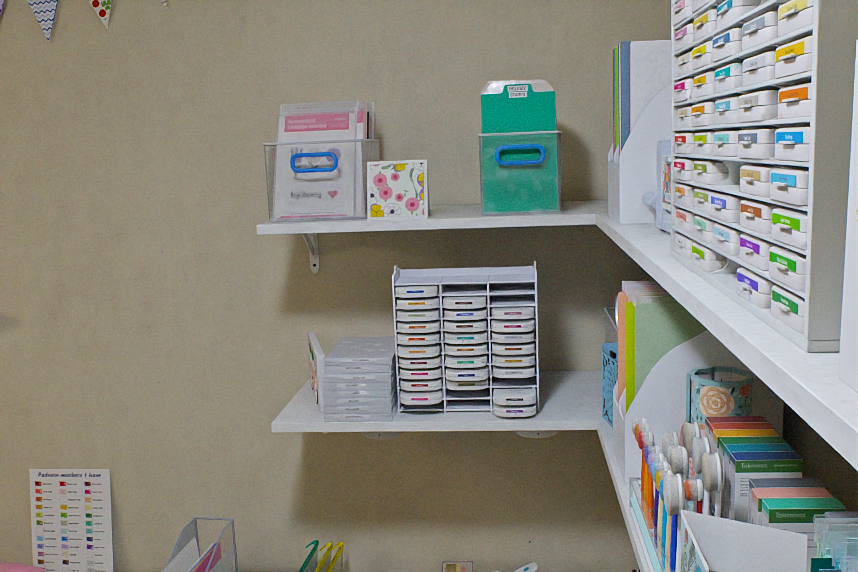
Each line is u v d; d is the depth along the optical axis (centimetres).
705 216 77.6
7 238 201.9
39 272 202.6
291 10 186.6
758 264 61.6
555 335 193.5
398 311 164.2
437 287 163.3
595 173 186.5
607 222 136.4
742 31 63.9
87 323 203.7
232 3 187.6
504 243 191.0
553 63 183.3
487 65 184.7
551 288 191.7
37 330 205.2
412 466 202.1
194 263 198.6
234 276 198.2
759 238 62.9
